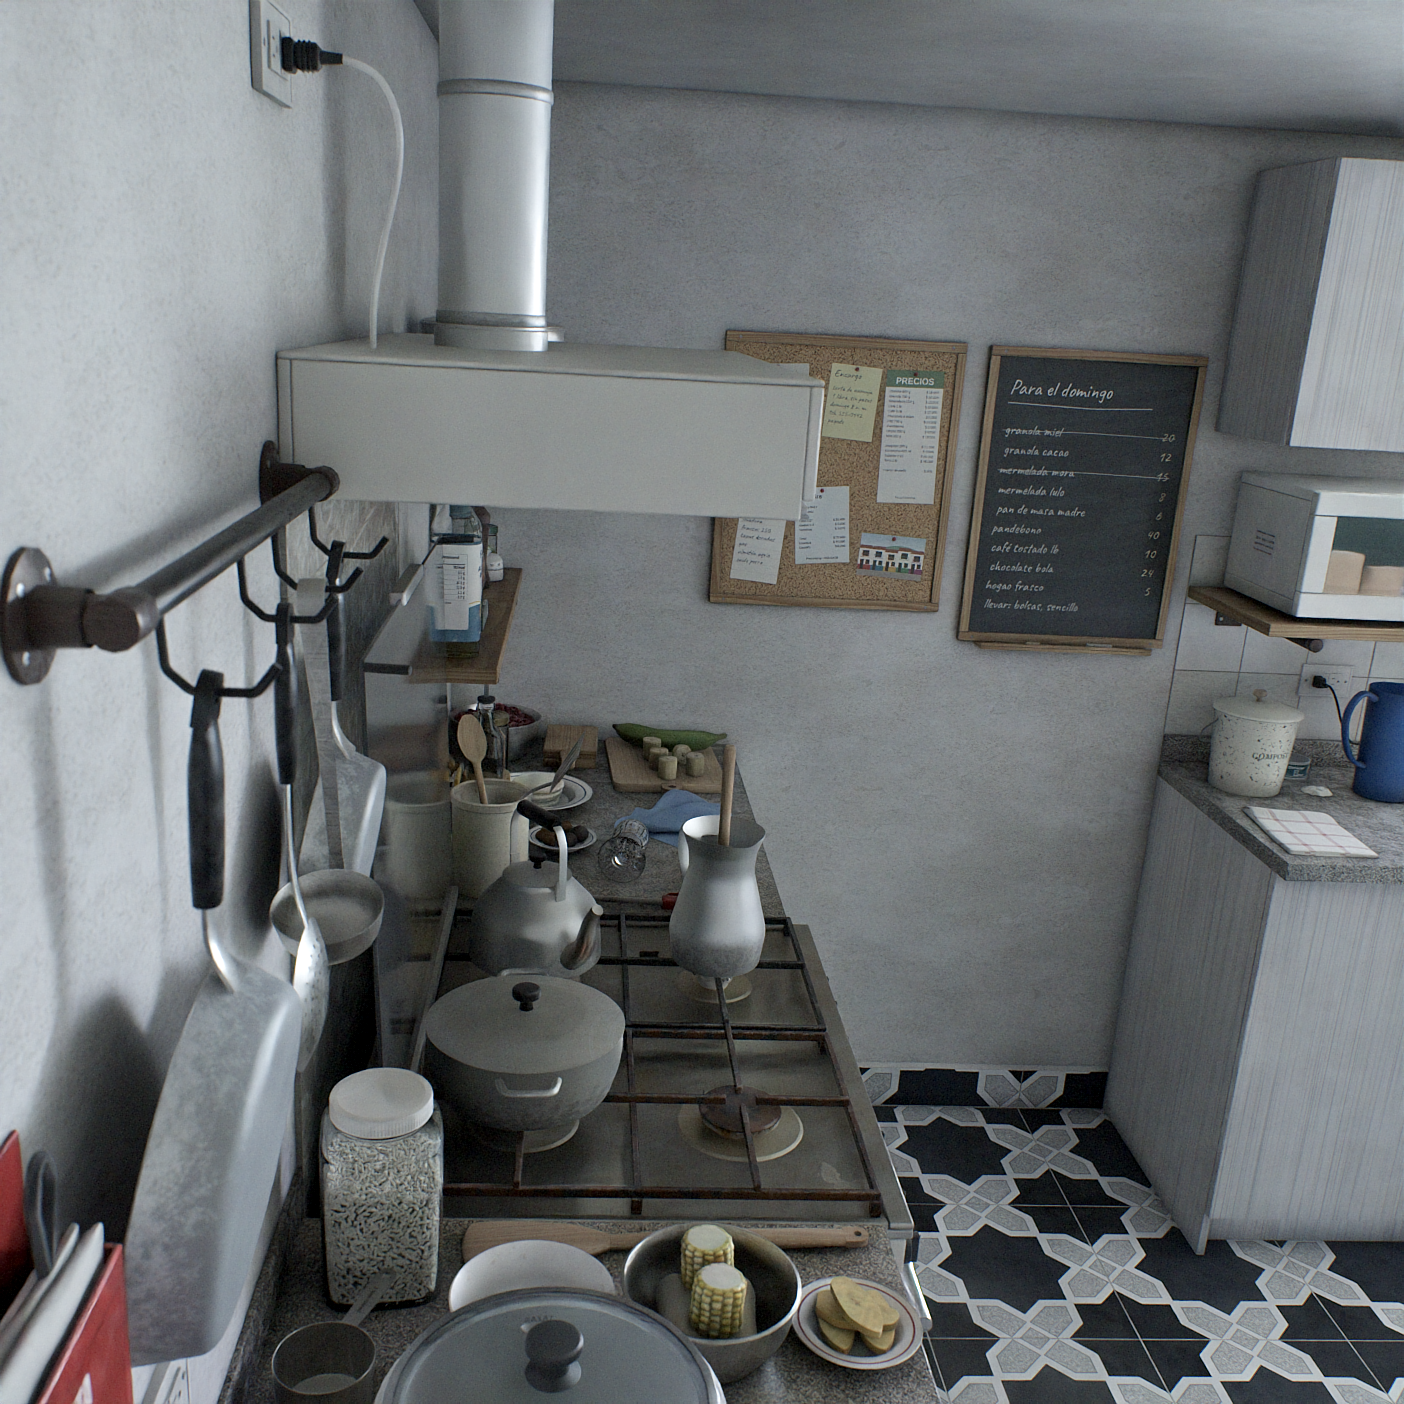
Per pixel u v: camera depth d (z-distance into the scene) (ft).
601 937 7.074
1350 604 8.823
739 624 9.908
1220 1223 9.651
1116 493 9.739
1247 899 8.972
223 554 2.744
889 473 9.608
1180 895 9.955
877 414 9.487
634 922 7.210
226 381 3.419
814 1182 5.178
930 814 10.420
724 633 9.921
